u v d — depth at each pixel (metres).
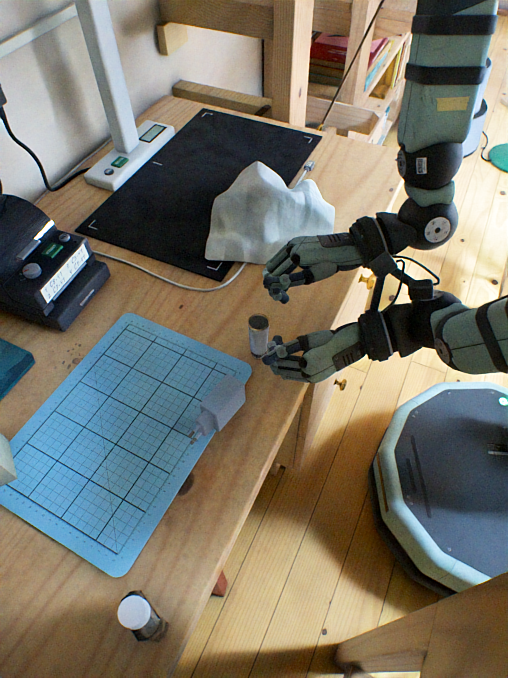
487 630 0.330
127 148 0.897
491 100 2.565
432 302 0.525
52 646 0.448
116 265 0.756
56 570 0.488
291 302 0.705
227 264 0.749
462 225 1.947
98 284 0.709
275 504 1.272
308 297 0.711
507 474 1.065
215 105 1.102
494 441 1.113
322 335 0.549
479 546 0.974
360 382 1.499
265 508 1.266
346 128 1.505
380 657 0.638
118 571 0.484
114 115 0.844
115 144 0.899
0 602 0.471
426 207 0.523
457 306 0.510
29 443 0.570
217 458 0.560
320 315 0.690
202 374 0.627
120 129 0.865
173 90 1.121
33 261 0.653
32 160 0.824
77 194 0.869
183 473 0.546
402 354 0.549
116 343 0.659
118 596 0.473
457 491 1.043
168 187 0.872
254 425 0.585
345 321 0.967
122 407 0.598
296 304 0.703
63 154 0.884
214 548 0.499
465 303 1.692
